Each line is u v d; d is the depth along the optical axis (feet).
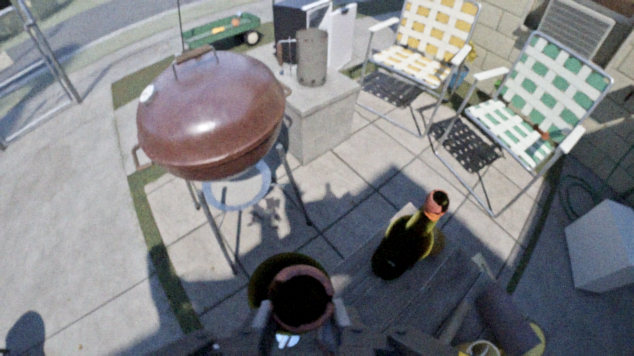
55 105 7.013
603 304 2.658
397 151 5.178
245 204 3.210
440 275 1.642
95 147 5.414
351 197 4.474
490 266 3.488
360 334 0.294
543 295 3.011
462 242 3.815
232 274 3.588
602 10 3.208
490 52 5.988
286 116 4.414
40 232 3.779
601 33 3.196
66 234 3.817
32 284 3.061
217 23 8.285
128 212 4.229
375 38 9.014
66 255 3.536
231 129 1.901
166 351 0.236
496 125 3.822
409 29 5.465
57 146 5.510
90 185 4.627
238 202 3.245
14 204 4.180
